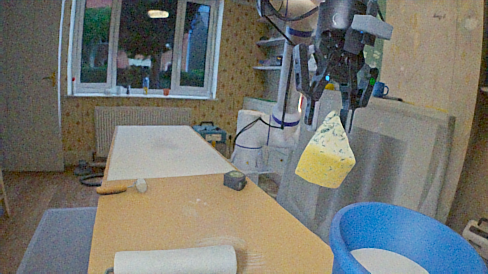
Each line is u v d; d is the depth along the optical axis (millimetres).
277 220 657
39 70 1973
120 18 2590
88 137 2574
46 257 1138
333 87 1863
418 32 1222
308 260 499
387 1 1396
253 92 3549
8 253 1032
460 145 1032
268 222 643
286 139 1246
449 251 259
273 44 3221
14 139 1979
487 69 1043
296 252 525
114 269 337
